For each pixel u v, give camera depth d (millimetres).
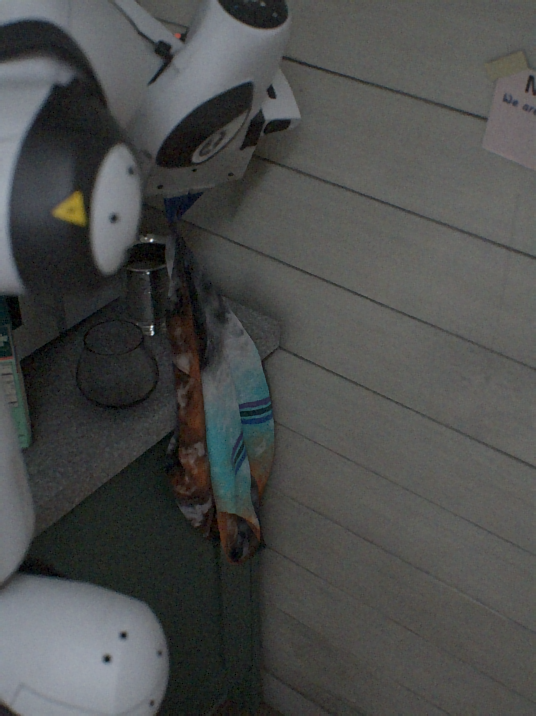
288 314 1451
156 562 1516
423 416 1386
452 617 1555
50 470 1213
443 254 1233
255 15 906
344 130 1234
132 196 560
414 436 1413
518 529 1377
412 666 1677
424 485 1448
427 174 1192
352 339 1397
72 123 538
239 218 1418
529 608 1441
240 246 1445
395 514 1520
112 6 685
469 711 1641
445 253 1230
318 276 1379
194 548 1590
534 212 1129
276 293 1445
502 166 1126
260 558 1798
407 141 1186
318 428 1529
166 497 1470
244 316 1448
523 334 1218
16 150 528
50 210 523
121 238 559
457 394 1328
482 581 1474
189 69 901
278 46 936
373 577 1627
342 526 1616
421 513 1483
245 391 1421
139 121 909
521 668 1514
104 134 546
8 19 585
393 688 1739
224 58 906
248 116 1019
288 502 1667
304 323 1439
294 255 1387
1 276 551
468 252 1209
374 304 1342
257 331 1421
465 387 1314
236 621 1786
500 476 1350
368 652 1735
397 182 1224
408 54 1130
